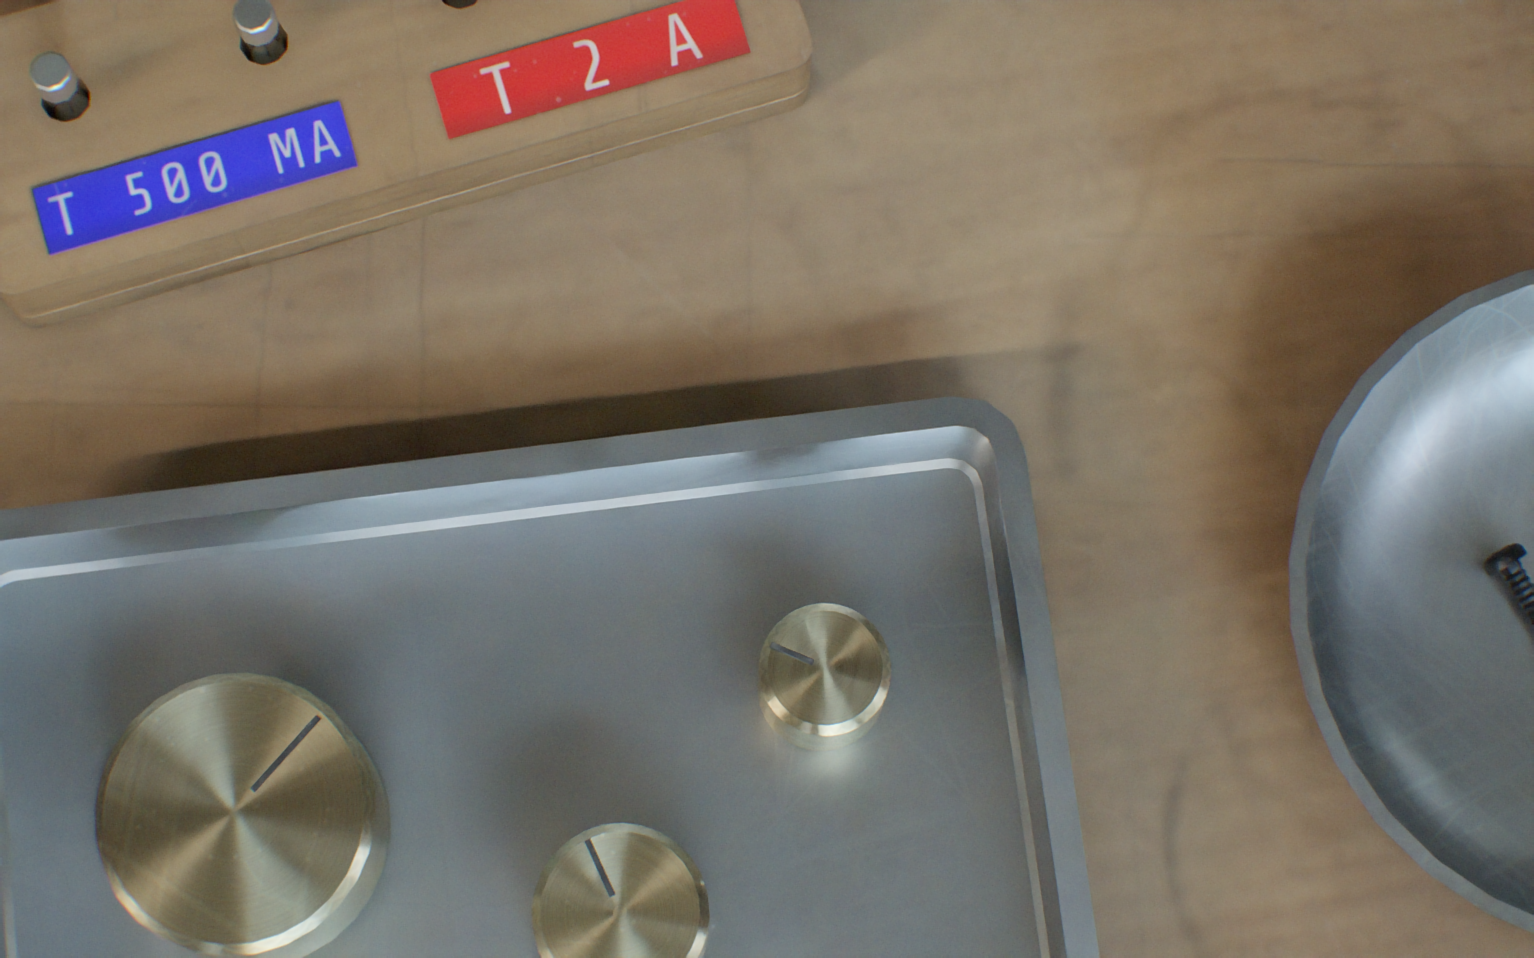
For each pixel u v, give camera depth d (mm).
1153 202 409
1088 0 415
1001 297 405
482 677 392
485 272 405
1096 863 389
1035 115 411
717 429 382
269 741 368
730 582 395
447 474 380
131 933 384
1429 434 392
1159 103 412
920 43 413
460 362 402
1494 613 389
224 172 390
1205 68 413
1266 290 406
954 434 386
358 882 367
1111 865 389
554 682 392
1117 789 391
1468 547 391
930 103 411
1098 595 397
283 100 393
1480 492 393
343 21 395
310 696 370
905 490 398
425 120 393
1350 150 411
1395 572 389
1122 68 413
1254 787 391
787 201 408
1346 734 376
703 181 408
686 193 408
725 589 395
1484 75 414
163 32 395
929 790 389
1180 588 397
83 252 388
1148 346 404
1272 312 406
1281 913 388
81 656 391
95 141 391
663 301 404
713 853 387
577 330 403
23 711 390
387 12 396
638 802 388
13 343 401
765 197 408
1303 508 379
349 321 403
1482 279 407
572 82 394
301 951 375
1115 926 387
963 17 414
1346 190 410
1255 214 409
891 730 391
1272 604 397
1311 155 411
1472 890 369
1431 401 391
